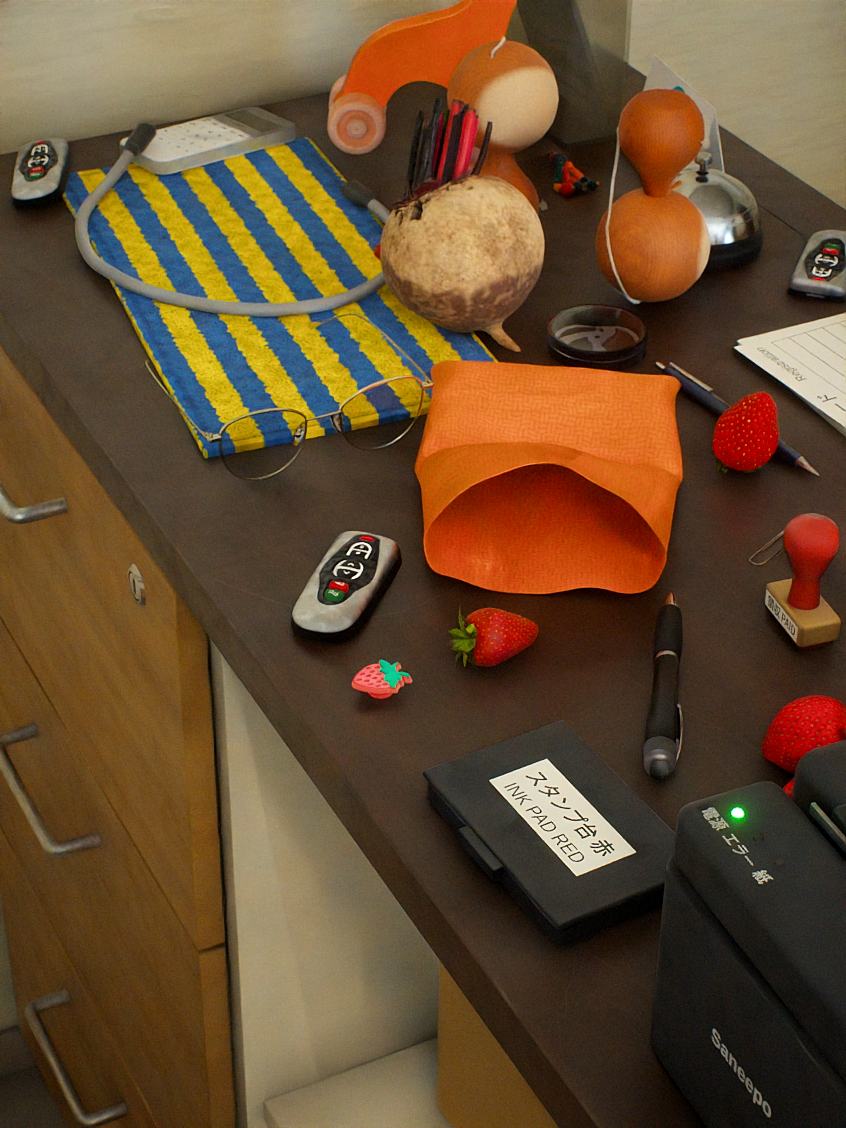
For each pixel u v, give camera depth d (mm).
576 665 1062
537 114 1363
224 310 1333
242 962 1321
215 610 1104
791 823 776
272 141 1535
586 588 1114
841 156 1922
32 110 1552
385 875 974
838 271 1378
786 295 1374
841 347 1309
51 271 1391
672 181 1317
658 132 1280
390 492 1186
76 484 1292
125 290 1362
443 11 1469
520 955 902
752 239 1407
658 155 1287
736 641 1079
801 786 800
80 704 1429
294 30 1614
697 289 1380
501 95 1352
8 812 1756
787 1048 740
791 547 1052
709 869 769
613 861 925
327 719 1026
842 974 716
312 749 1022
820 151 1908
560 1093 854
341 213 1453
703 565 1132
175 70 1586
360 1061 1420
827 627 1067
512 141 1371
